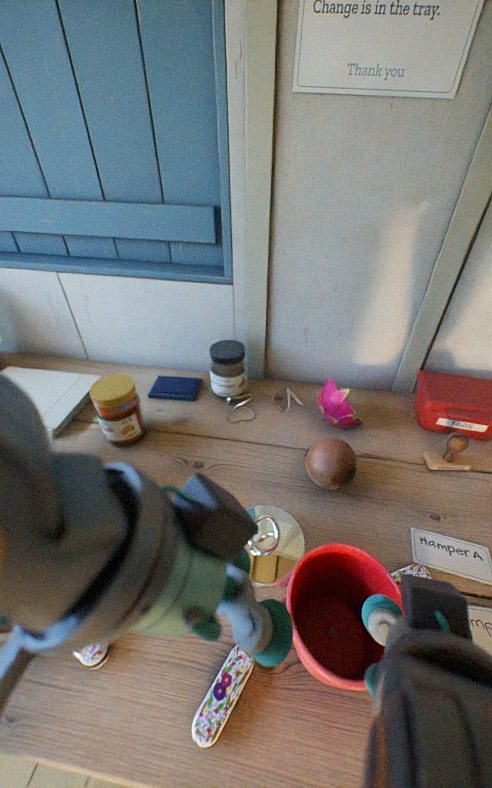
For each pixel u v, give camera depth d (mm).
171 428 579
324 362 659
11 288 664
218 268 618
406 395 664
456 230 477
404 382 650
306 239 523
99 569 106
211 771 270
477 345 588
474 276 519
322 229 510
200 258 614
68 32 450
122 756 275
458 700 105
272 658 186
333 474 442
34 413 118
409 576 214
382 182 462
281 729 289
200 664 324
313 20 376
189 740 283
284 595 355
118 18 434
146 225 578
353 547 323
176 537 137
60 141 532
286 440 561
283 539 357
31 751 276
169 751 278
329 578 350
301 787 264
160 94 476
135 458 525
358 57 389
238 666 308
